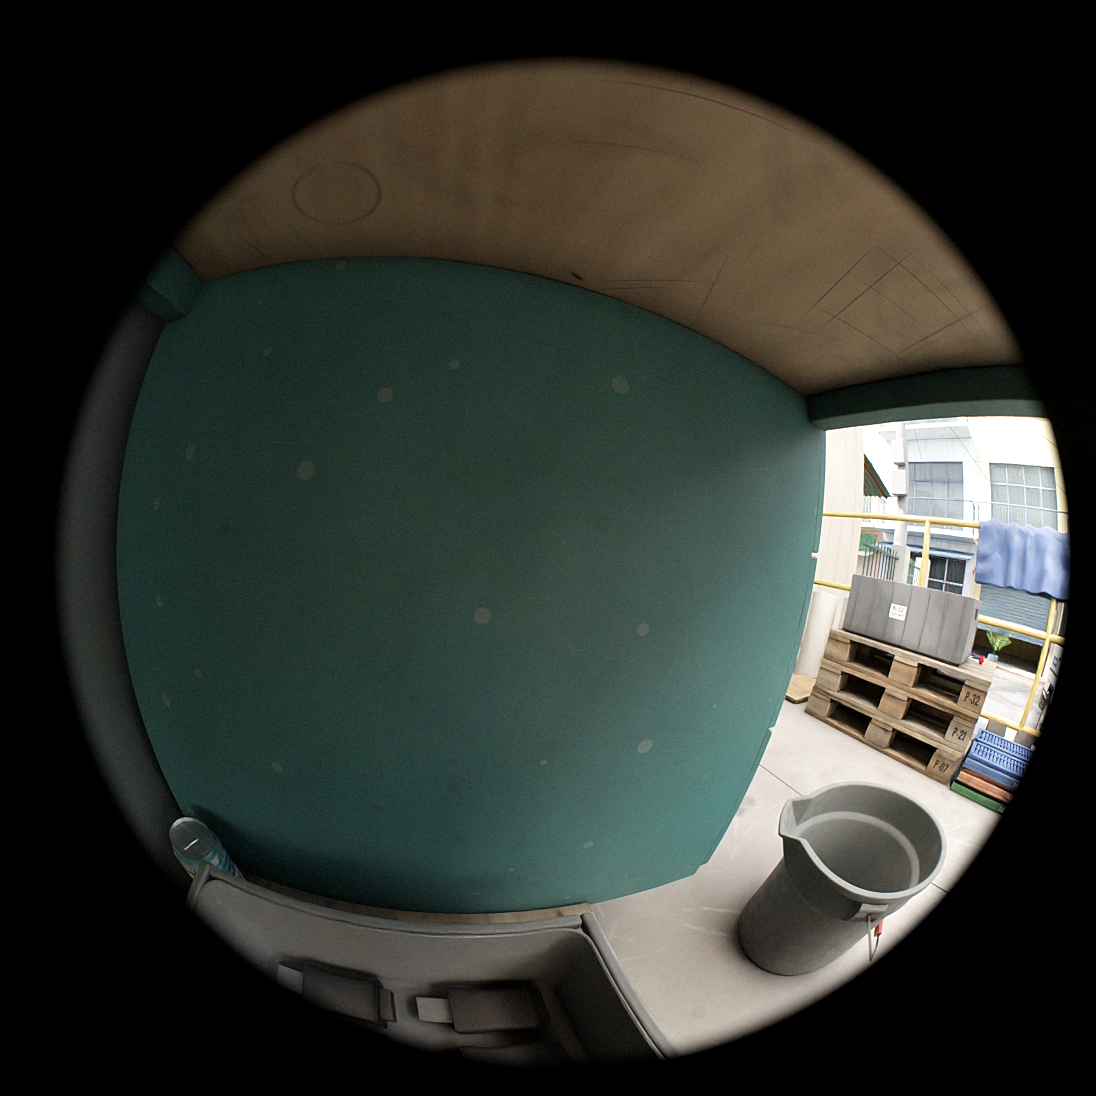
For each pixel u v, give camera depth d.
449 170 0.094
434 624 0.212
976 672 0.532
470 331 0.194
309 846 0.194
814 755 0.876
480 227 0.148
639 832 0.288
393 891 0.222
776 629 0.299
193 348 0.125
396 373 0.185
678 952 0.280
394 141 0.062
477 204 0.126
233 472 0.159
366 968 0.115
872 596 1.036
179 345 0.117
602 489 0.232
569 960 0.157
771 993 0.133
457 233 0.152
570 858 0.269
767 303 0.174
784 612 0.299
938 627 0.719
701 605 0.266
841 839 0.355
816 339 0.189
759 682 0.302
